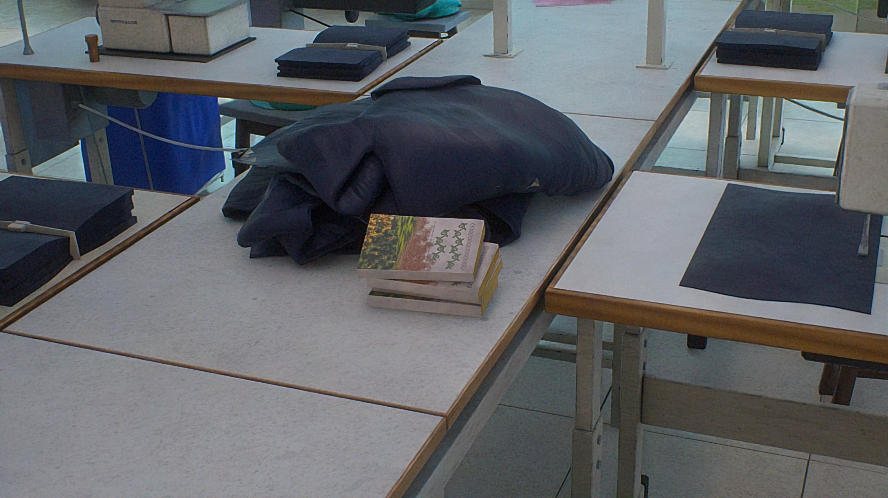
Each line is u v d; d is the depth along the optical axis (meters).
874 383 2.876
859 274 1.743
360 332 1.626
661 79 2.738
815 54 2.766
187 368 1.547
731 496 2.474
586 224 1.974
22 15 3.108
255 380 1.520
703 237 1.884
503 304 1.692
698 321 1.657
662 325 1.681
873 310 1.640
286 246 1.821
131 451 1.369
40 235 1.852
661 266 1.794
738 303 1.672
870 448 2.126
